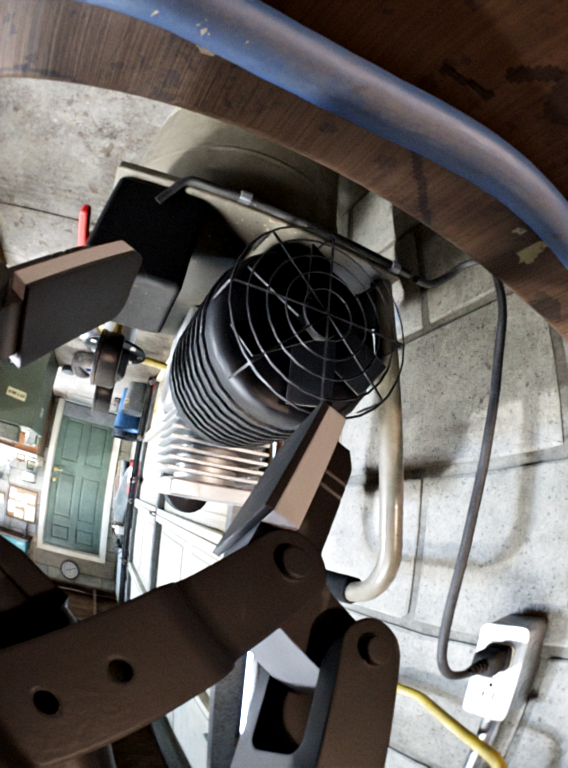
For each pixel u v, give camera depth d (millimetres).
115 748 1172
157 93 54
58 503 4263
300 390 245
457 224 81
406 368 547
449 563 382
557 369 326
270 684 51
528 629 225
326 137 64
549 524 286
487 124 52
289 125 62
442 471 443
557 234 60
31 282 58
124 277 88
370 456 571
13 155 898
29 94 667
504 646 231
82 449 4622
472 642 312
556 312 105
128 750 1199
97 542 4393
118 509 3207
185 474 418
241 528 62
